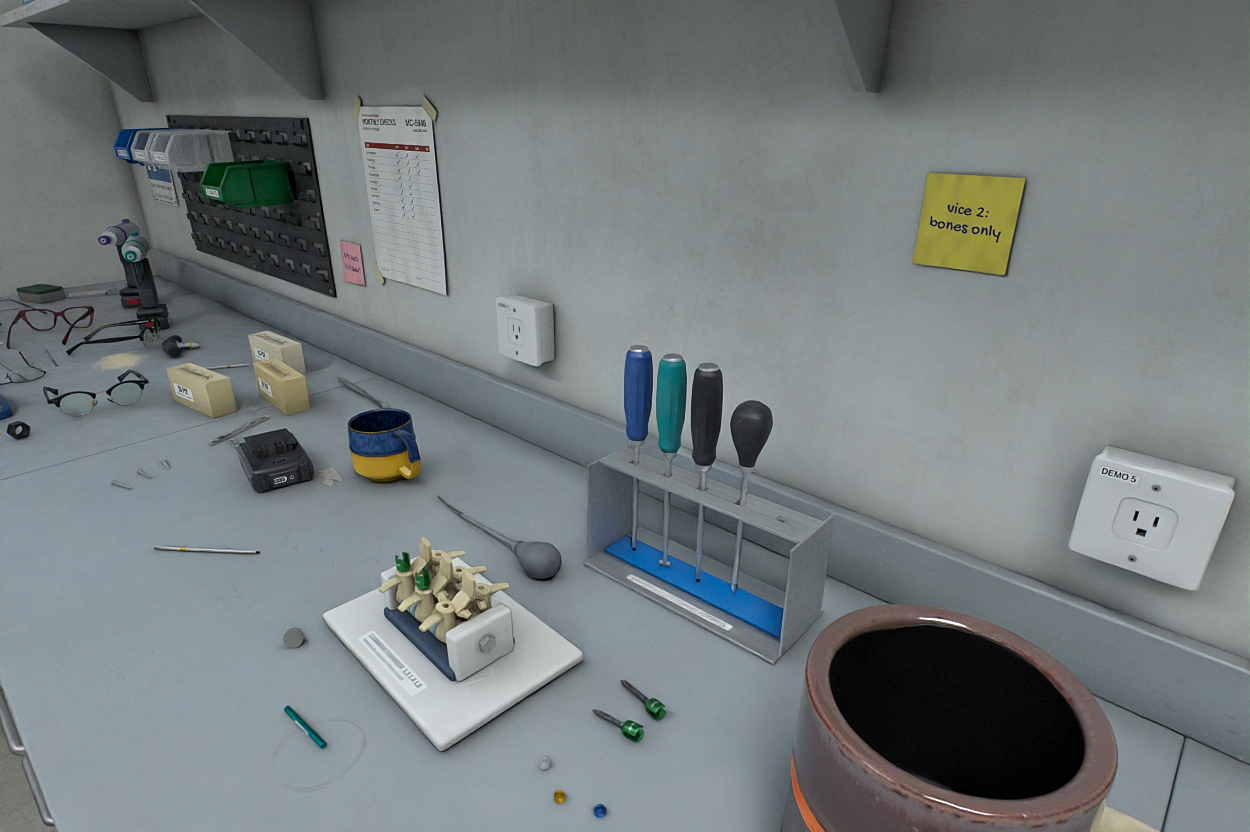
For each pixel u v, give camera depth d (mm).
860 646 477
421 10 996
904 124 608
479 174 1014
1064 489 606
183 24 1552
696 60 726
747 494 700
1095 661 610
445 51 987
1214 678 553
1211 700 559
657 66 760
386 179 1176
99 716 595
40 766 550
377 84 1120
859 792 377
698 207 776
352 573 780
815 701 410
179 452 1052
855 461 735
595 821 509
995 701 470
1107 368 559
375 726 587
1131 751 566
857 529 734
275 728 584
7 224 1924
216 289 1839
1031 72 537
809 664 436
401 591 663
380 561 801
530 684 612
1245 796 529
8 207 1916
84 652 665
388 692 610
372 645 654
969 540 676
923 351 654
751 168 719
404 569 654
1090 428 579
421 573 659
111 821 508
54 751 563
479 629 609
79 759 556
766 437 642
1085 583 616
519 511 901
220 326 1661
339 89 1200
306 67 1196
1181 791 533
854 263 674
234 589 753
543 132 903
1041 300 576
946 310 629
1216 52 466
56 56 1904
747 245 748
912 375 667
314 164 1327
